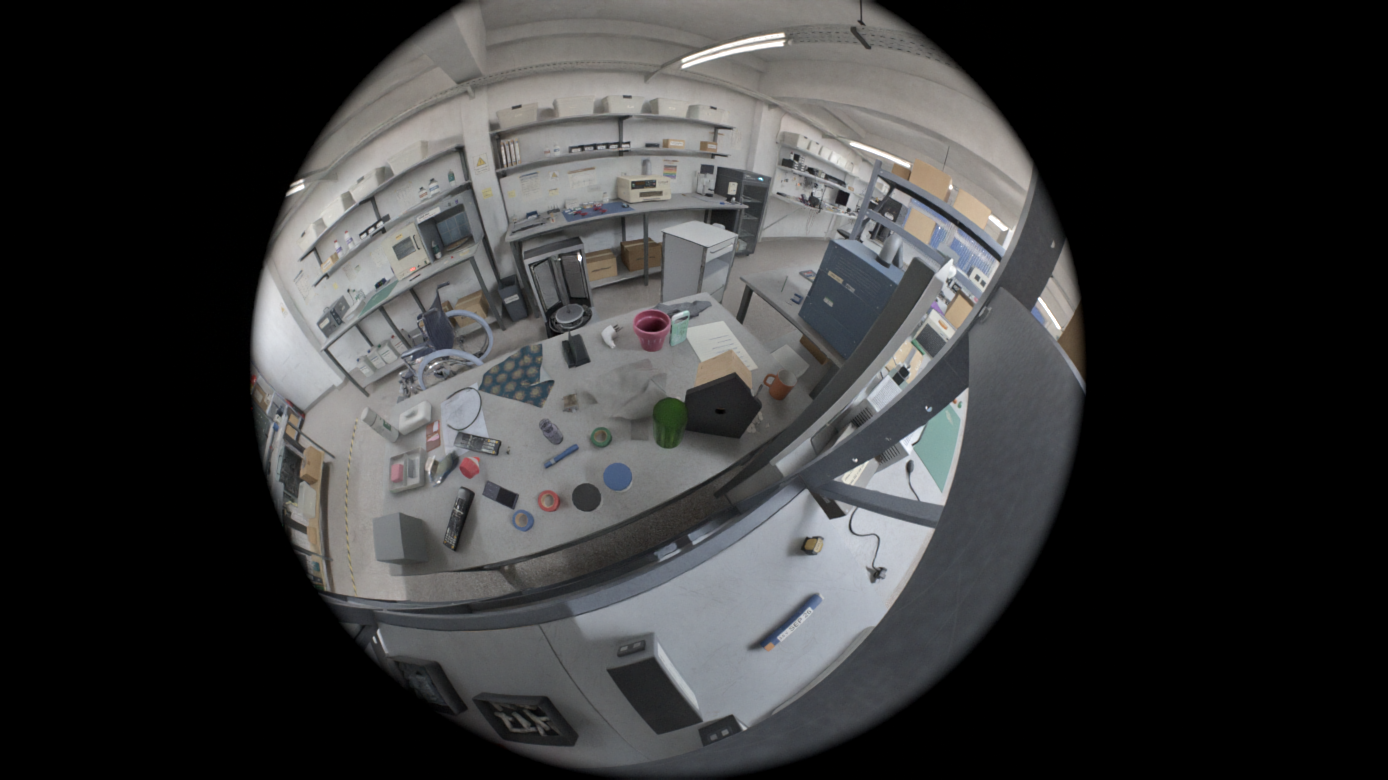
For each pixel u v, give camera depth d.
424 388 1.201
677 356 0.952
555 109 1.219
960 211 0.610
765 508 0.367
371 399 1.384
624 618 0.237
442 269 1.346
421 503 0.462
